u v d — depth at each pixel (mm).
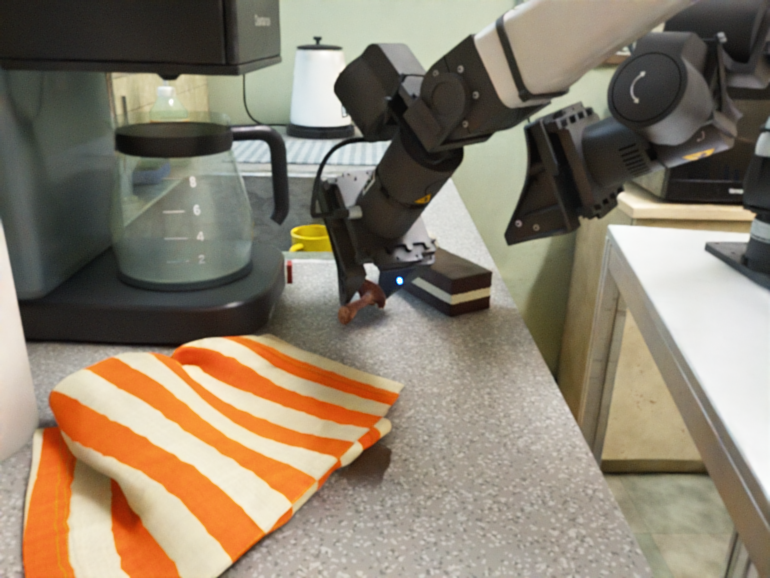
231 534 356
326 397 509
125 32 492
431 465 442
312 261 809
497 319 667
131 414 427
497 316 674
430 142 486
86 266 663
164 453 396
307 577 350
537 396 529
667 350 654
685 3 386
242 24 507
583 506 408
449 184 1235
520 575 355
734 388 542
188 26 490
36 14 489
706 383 549
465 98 457
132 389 451
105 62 501
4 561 355
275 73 1850
